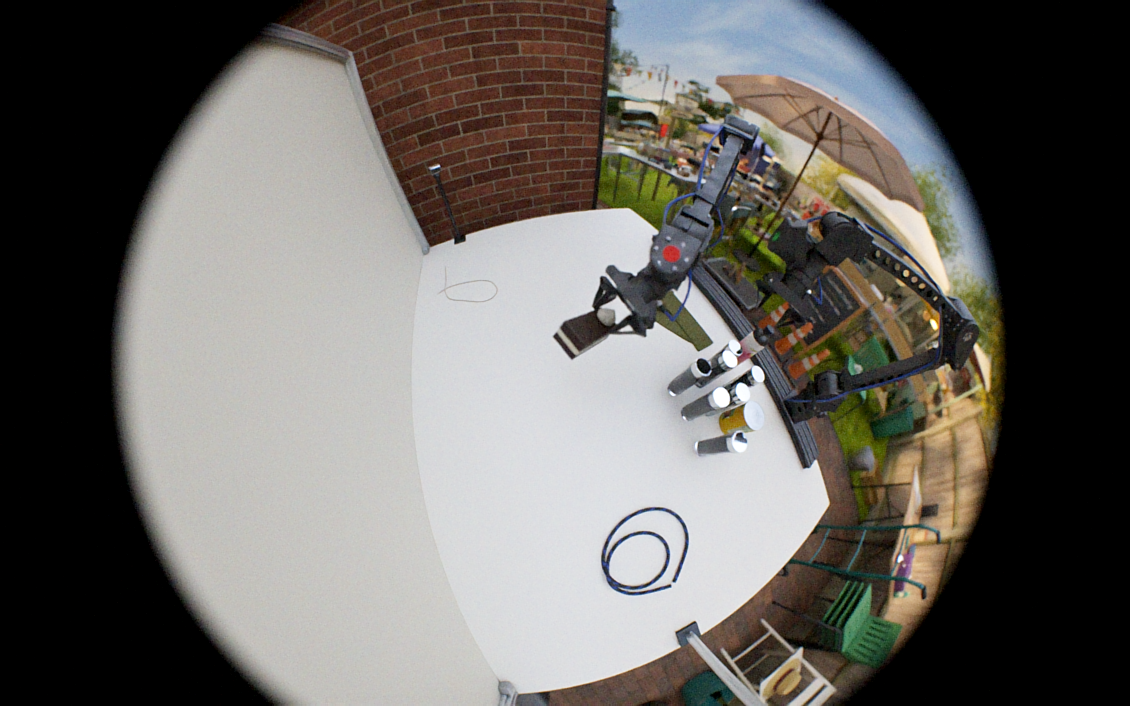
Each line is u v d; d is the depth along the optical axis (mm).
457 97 452
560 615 268
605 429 473
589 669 179
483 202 1005
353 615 80
